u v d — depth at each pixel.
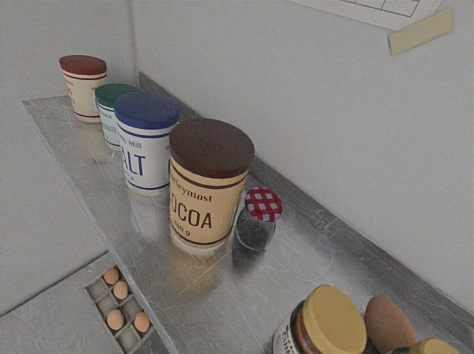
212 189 0.210
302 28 0.272
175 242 0.275
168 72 0.495
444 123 0.212
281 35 0.292
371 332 0.227
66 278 0.746
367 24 0.227
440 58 0.200
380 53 0.228
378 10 0.217
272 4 0.287
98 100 0.331
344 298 0.161
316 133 0.304
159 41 0.479
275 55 0.307
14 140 0.469
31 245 0.614
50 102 0.446
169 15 0.430
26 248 0.608
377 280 0.299
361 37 0.234
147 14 0.477
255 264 0.277
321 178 0.321
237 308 0.233
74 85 0.380
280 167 0.366
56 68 0.462
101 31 0.489
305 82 0.291
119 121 0.259
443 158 0.221
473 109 0.196
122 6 0.495
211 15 0.360
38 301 0.682
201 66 0.416
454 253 0.241
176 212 0.247
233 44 0.350
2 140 0.454
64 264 0.734
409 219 0.260
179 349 0.197
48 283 0.724
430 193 0.238
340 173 0.299
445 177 0.225
